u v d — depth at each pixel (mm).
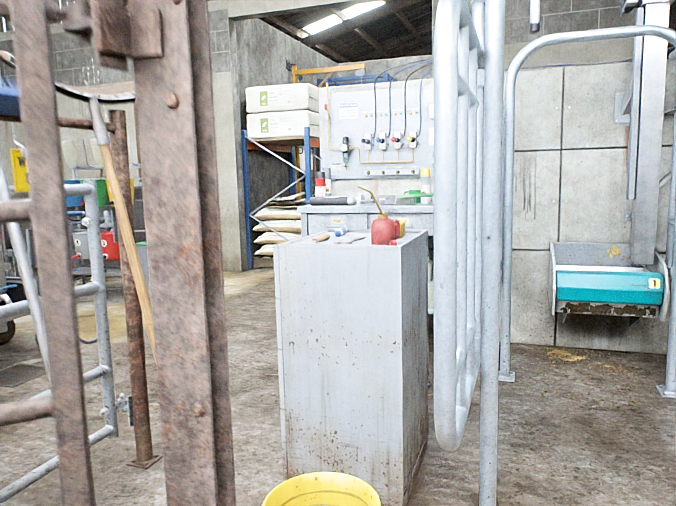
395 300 1590
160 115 794
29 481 1653
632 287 2653
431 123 3300
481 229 1604
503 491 1807
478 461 1997
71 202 5020
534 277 3250
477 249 1611
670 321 2511
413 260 1764
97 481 1926
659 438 2134
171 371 854
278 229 6181
